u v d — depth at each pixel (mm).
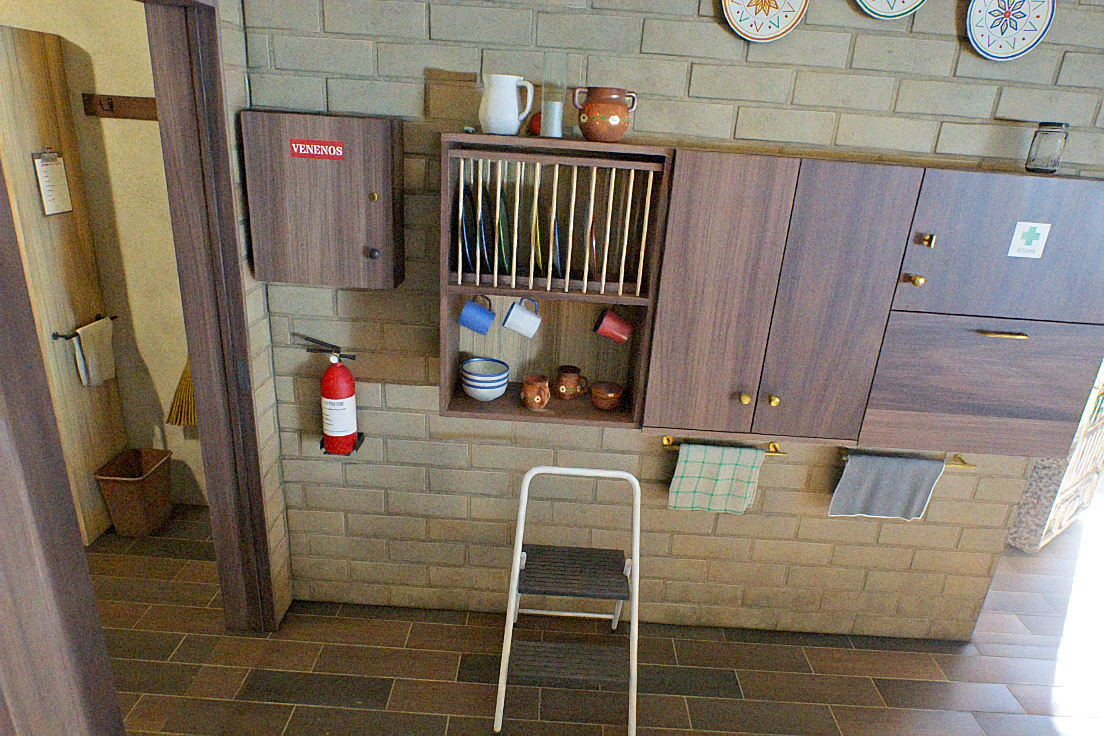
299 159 1838
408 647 2355
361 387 2227
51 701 1087
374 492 2369
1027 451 1935
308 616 2466
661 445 2282
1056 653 2524
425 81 1895
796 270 1760
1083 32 1816
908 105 1891
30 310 1074
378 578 2498
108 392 2826
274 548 2319
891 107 1897
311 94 1910
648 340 1859
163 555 2737
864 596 2489
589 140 1782
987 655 2494
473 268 1895
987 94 1876
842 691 2289
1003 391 1871
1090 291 1766
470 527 2412
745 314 1805
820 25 1826
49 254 2437
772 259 1751
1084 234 1714
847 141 1929
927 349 1831
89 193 2608
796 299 1788
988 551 2414
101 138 2534
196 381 2042
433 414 2260
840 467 2304
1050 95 1874
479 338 2143
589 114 1729
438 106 1915
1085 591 2899
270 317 2147
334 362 2097
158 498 2868
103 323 2657
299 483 2364
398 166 1910
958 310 1791
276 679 2184
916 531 2386
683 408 1905
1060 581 2958
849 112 1904
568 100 1904
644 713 2152
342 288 2112
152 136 2529
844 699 2256
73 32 2405
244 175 1914
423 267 2081
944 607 2501
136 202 2617
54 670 1103
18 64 2232
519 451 2301
